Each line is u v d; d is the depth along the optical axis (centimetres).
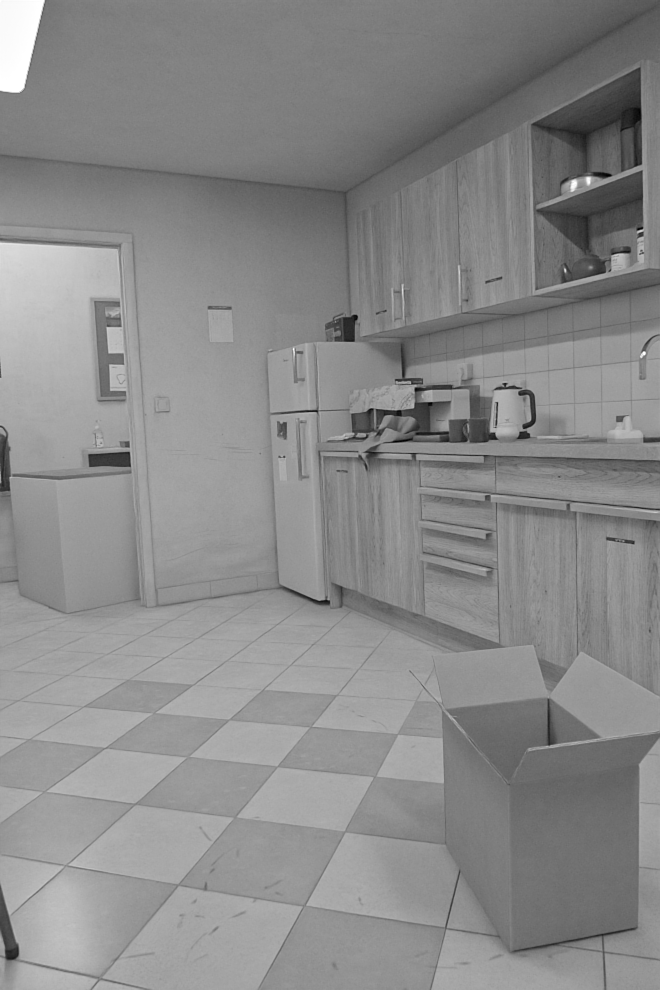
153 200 420.5
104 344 546.7
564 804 139.8
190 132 367.5
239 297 447.6
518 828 138.5
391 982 134.8
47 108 331.3
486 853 150.2
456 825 168.5
